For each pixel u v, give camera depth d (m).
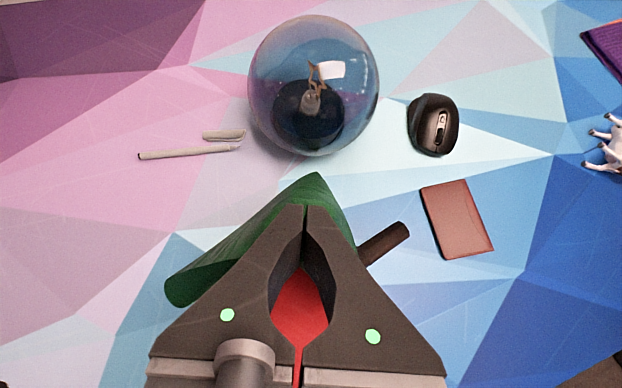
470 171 0.401
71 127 0.362
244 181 0.360
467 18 0.519
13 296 0.290
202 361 0.078
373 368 0.079
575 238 0.380
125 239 0.321
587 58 0.513
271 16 0.469
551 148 0.430
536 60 0.497
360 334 0.087
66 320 0.287
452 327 0.323
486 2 0.541
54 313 0.288
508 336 0.326
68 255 0.309
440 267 0.346
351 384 0.075
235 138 0.381
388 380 0.077
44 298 0.292
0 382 0.079
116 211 0.331
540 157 0.422
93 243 0.316
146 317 0.295
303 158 0.381
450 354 0.312
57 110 0.369
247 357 0.068
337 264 0.110
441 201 0.368
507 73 0.478
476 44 0.496
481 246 0.345
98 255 0.312
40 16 0.421
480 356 0.315
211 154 0.369
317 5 0.490
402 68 0.458
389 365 0.080
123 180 0.345
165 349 0.079
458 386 0.302
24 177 0.334
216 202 0.347
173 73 0.408
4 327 0.279
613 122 0.463
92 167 0.346
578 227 0.386
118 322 0.291
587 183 0.414
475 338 0.321
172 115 0.384
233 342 0.070
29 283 0.295
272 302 0.117
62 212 0.324
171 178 0.352
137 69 0.405
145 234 0.325
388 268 0.339
